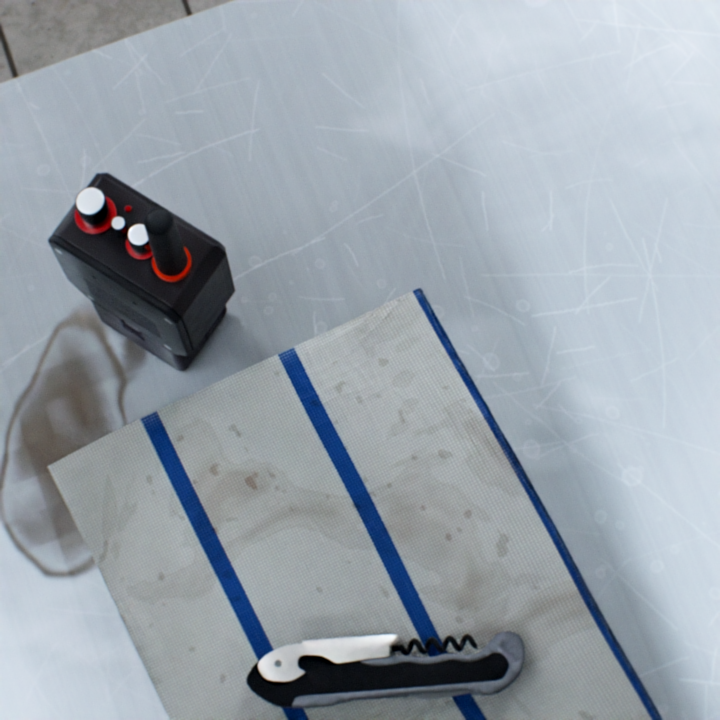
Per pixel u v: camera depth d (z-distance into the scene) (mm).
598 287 796
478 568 755
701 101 824
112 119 821
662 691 742
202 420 774
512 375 784
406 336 786
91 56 831
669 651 747
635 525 763
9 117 822
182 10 1783
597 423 777
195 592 751
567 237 803
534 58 830
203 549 757
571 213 807
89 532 759
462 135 818
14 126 820
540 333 789
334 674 728
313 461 769
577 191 810
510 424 777
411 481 767
